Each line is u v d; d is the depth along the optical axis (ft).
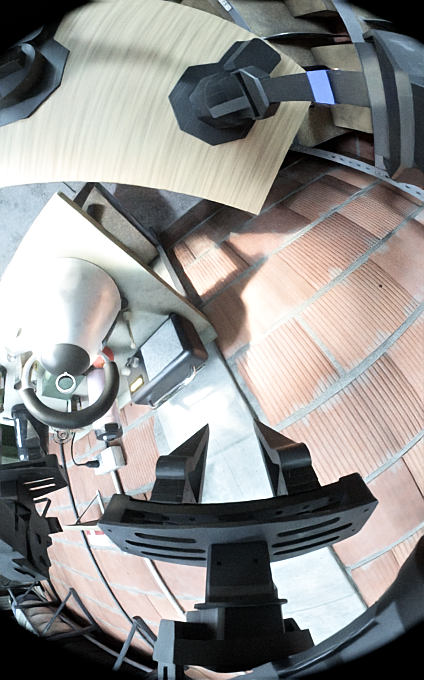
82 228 0.935
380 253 1.691
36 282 0.818
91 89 0.473
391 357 1.366
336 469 1.248
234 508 0.262
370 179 2.056
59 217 0.812
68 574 1.608
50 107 0.425
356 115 1.256
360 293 1.684
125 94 0.606
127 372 1.776
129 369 1.801
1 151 0.427
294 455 0.334
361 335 1.556
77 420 0.713
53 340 0.795
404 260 1.529
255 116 0.722
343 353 1.584
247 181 1.460
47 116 0.464
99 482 2.232
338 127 1.731
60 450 2.831
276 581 0.883
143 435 2.205
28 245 0.803
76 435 2.611
